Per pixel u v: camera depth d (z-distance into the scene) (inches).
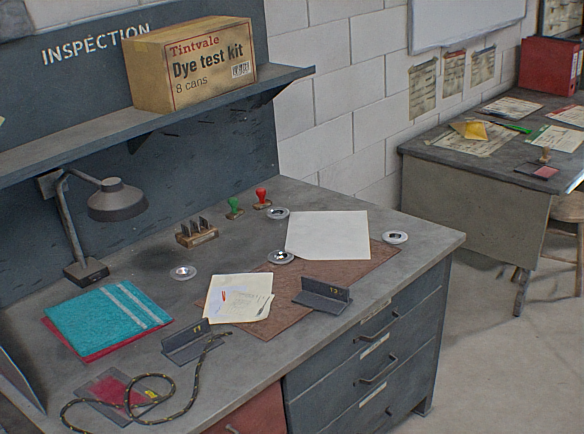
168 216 72.52
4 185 48.47
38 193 58.64
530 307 106.83
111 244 67.84
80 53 56.15
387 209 73.85
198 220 74.04
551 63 120.37
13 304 60.79
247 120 75.73
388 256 64.71
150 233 71.49
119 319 57.08
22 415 46.87
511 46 122.59
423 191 104.98
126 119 59.28
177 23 62.68
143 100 60.36
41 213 59.93
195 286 62.28
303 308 57.91
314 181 91.69
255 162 79.64
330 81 85.60
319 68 82.91
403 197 108.65
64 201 59.00
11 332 56.76
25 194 57.81
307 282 58.83
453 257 122.40
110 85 60.05
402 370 72.30
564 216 102.00
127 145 64.48
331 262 64.35
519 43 125.20
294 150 85.77
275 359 52.27
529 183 89.56
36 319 58.48
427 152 100.05
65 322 56.96
